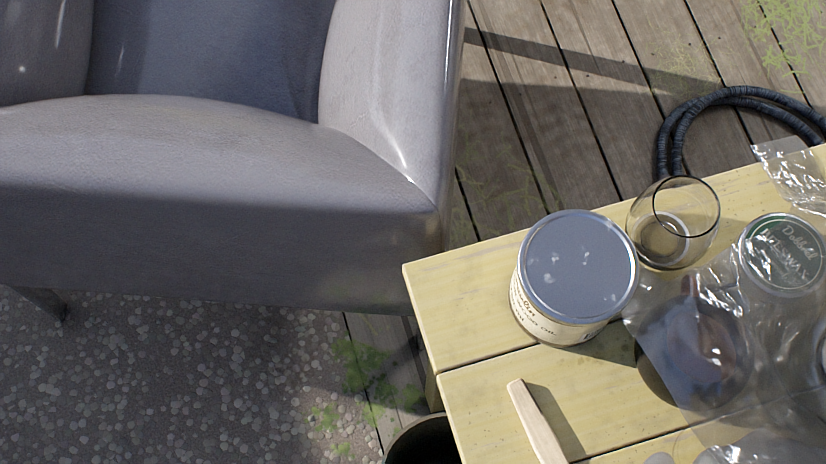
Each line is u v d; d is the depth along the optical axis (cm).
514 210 177.9
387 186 101.8
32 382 168.1
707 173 179.9
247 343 170.0
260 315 171.7
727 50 188.6
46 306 163.0
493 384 96.9
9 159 103.1
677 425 95.3
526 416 94.5
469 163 181.1
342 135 110.2
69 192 103.2
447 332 98.8
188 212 104.6
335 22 120.9
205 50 132.8
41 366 169.0
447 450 150.7
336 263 115.2
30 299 157.2
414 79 106.4
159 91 132.1
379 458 163.0
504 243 101.9
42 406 166.7
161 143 104.6
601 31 190.4
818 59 187.8
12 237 116.6
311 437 164.4
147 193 102.4
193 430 165.0
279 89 132.4
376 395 166.5
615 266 89.1
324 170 102.7
